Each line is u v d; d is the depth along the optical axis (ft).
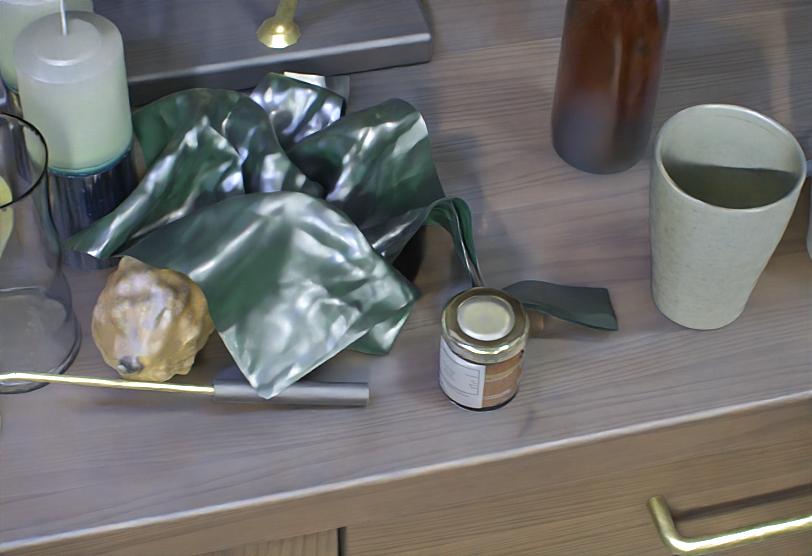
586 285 3.160
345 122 3.124
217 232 2.870
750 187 3.050
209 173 3.041
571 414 2.966
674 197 2.842
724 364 3.050
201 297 2.890
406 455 2.897
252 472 2.863
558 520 3.277
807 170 3.279
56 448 2.878
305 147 3.130
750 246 2.875
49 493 2.818
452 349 2.859
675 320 3.098
